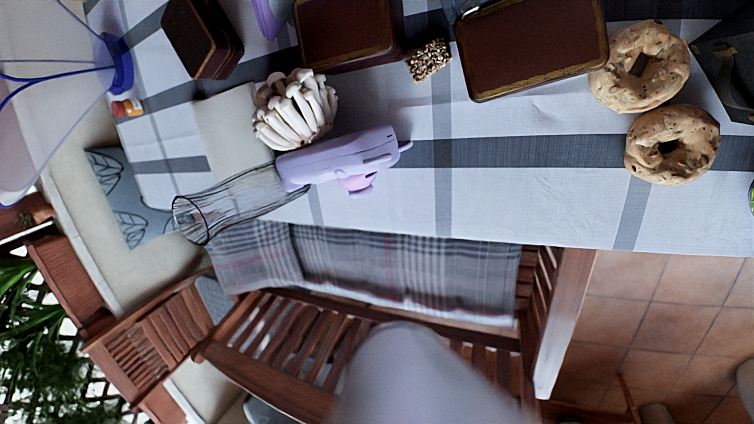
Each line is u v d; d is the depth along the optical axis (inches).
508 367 26.10
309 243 37.34
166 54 18.37
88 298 37.97
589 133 10.39
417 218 15.27
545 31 7.79
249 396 46.64
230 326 38.38
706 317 35.29
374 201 16.00
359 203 16.50
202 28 12.99
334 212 17.59
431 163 13.71
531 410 21.77
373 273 34.47
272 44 14.58
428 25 11.22
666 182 9.07
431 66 11.44
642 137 8.89
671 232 10.34
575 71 7.97
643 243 11.01
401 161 14.33
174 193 25.39
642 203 10.47
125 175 39.51
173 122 21.10
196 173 22.44
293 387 28.10
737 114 7.41
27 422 27.50
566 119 10.56
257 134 11.98
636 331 41.21
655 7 7.83
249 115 17.18
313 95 10.97
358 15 9.88
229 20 15.05
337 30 10.45
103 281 38.85
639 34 7.74
